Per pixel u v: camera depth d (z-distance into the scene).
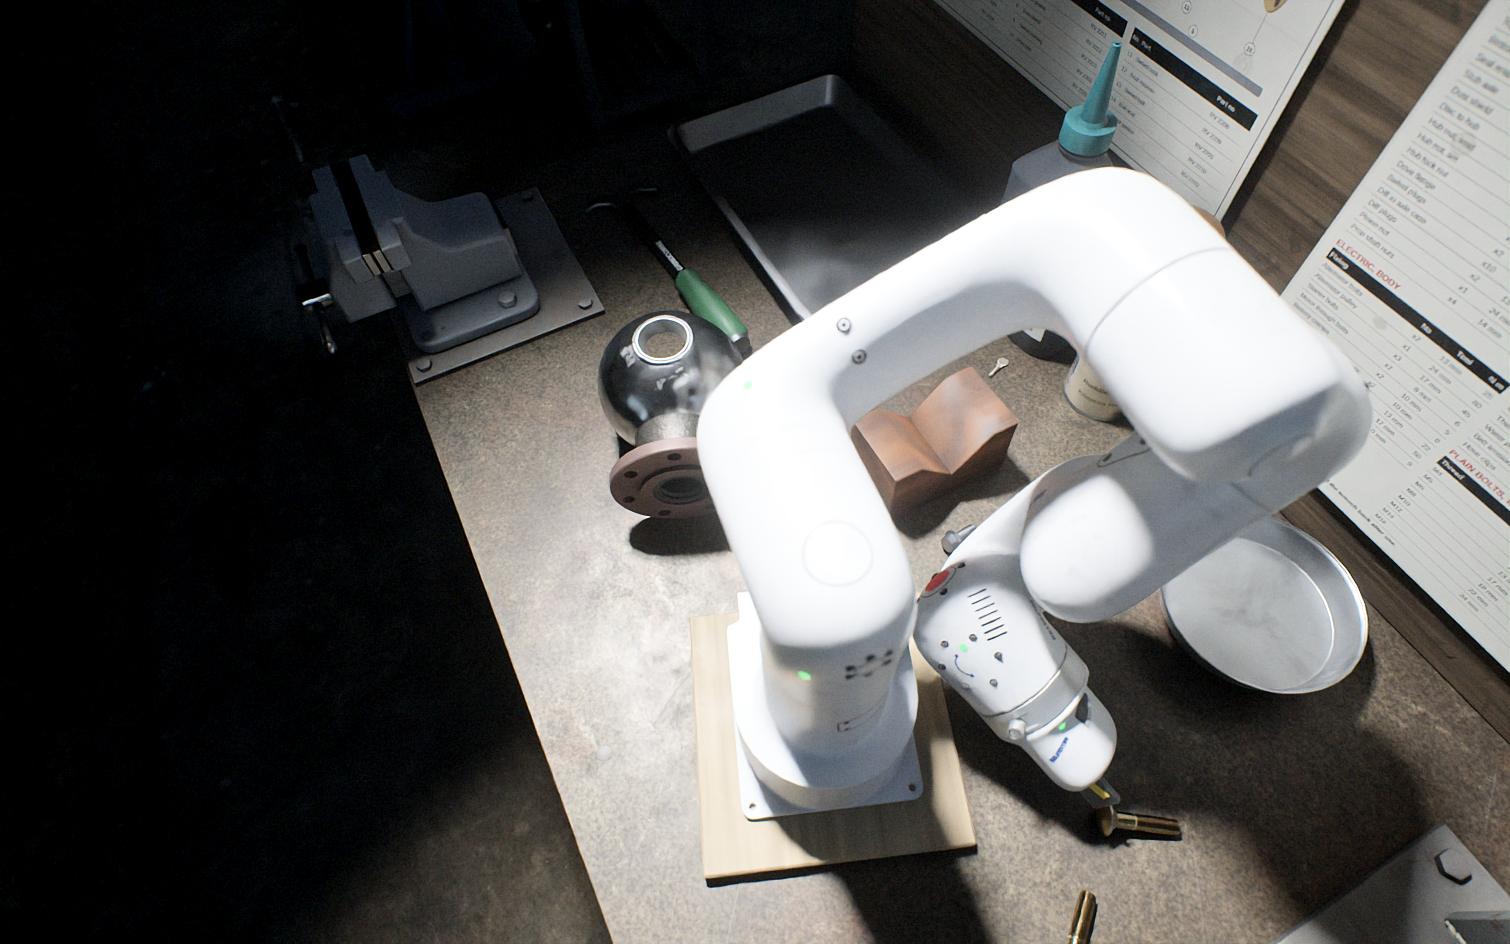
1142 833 0.571
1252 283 0.349
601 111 2.175
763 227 0.900
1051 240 0.388
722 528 0.707
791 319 0.833
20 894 1.371
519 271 0.840
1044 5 0.693
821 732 0.478
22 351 2.017
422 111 2.494
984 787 0.589
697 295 0.813
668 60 2.306
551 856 1.380
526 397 0.788
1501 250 0.463
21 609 1.648
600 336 0.827
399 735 1.495
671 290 0.858
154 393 1.935
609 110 2.188
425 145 2.406
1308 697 0.617
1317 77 0.522
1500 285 0.471
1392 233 0.513
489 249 0.802
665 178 0.954
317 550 1.701
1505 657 0.560
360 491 1.775
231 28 2.769
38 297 2.114
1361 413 0.374
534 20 2.478
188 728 1.511
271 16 2.802
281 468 1.813
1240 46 0.552
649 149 0.983
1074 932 0.529
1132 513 0.443
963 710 0.619
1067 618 0.484
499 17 2.762
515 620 0.667
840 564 0.361
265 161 2.386
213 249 2.193
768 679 0.459
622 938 0.545
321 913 1.344
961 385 0.695
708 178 0.891
